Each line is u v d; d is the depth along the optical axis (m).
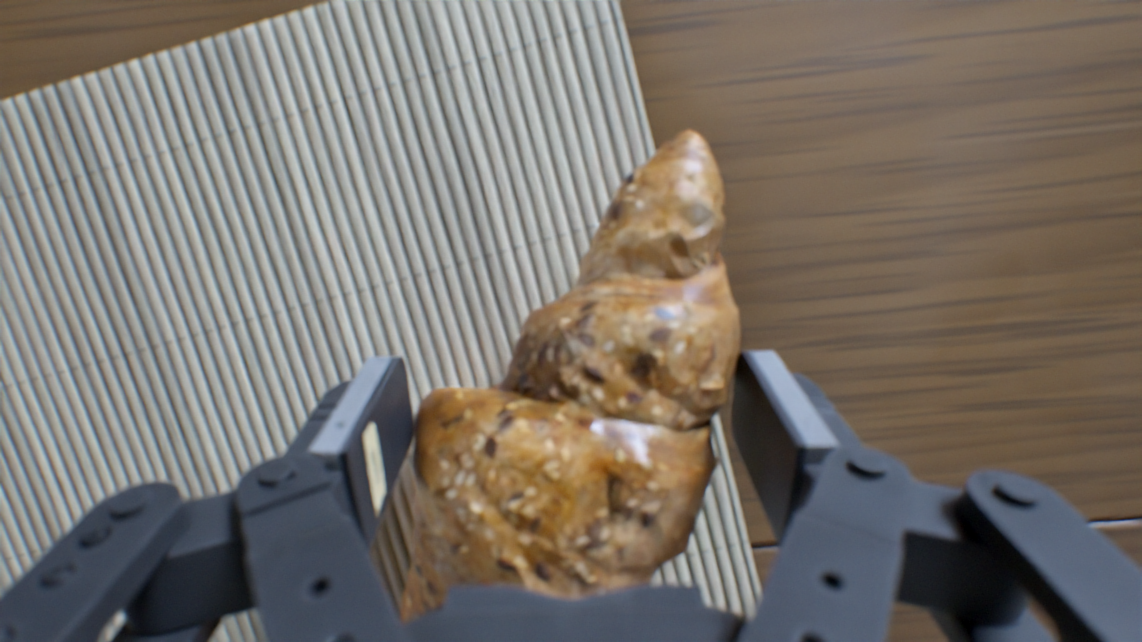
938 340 0.156
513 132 0.148
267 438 0.160
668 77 0.148
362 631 0.061
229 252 0.153
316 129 0.149
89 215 0.153
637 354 0.115
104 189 0.152
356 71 0.147
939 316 0.155
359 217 0.152
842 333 0.156
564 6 0.143
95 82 0.148
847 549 0.070
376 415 0.113
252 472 0.092
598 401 0.117
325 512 0.084
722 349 0.121
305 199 0.151
